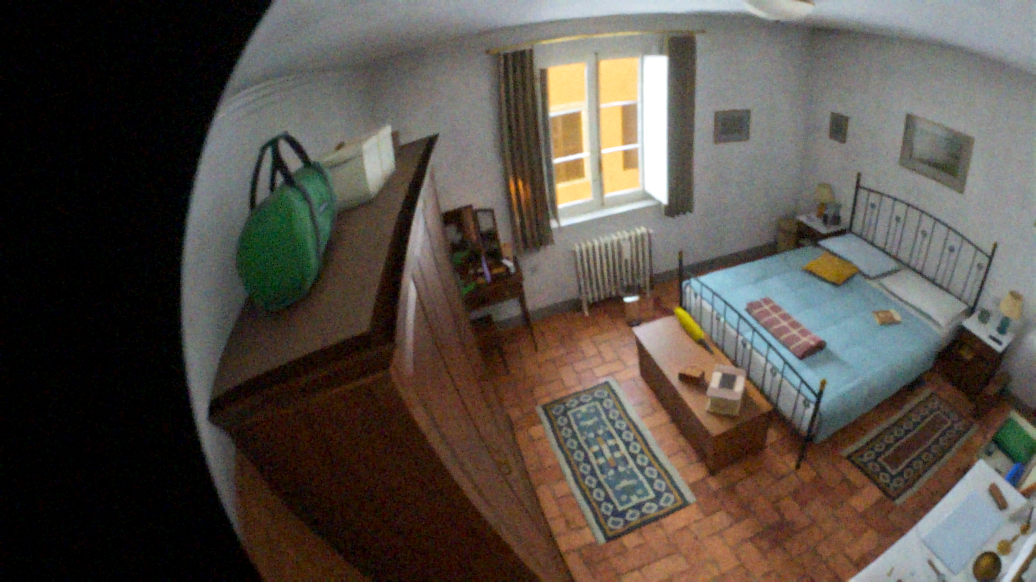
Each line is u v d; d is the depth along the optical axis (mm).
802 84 4228
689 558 2206
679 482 2667
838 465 2785
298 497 493
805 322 3159
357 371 493
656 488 2618
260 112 534
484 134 2889
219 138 264
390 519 688
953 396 3288
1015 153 2545
